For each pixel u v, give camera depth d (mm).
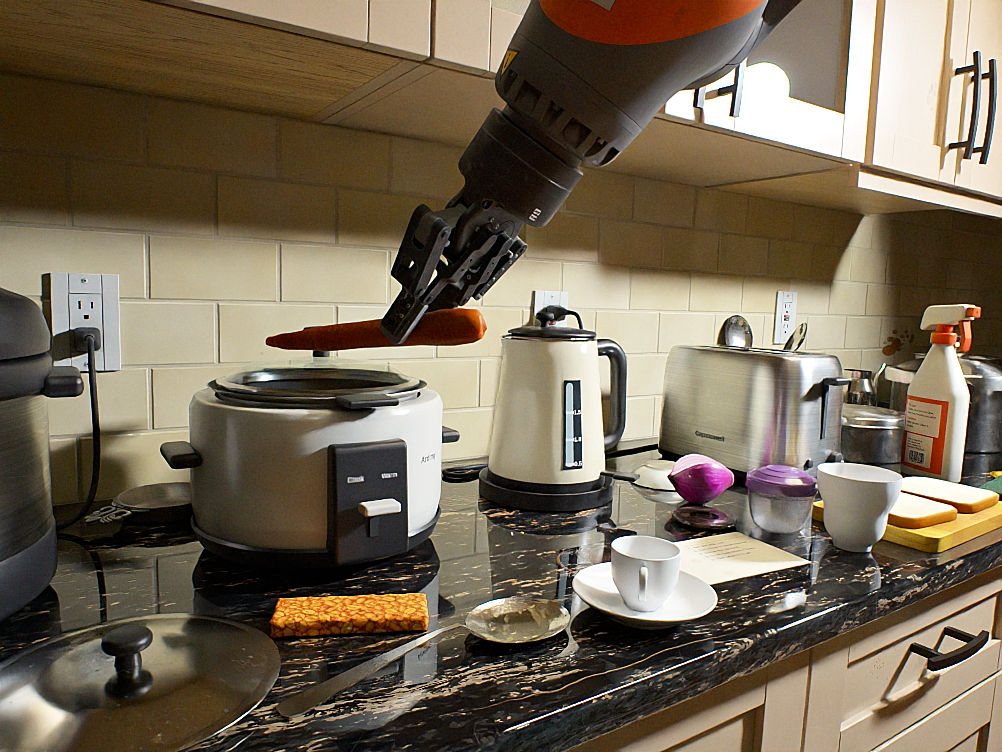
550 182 453
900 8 1094
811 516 876
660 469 998
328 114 894
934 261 1881
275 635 524
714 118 891
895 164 1135
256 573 645
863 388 1566
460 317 511
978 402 1286
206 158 867
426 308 499
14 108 755
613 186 1232
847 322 1682
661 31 394
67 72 742
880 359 1784
